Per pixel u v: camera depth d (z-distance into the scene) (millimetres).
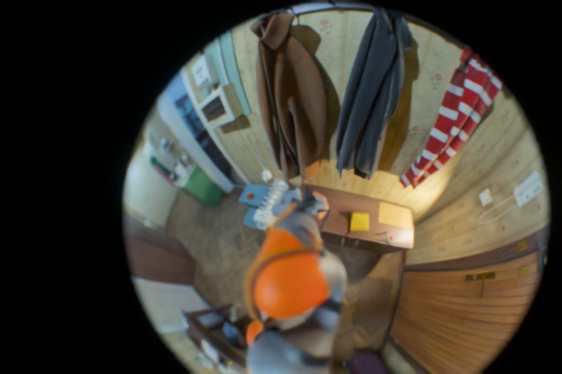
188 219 1254
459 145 251
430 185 615
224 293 923
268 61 100
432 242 827
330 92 303
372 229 812
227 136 501
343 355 754
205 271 978
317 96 274
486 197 322
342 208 864
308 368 62
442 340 270
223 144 566
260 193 1005
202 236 1181
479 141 209
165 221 1055
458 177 457
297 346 93
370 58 108
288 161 523
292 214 229
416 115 297
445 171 473
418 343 431
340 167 480
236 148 620
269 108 245
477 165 314
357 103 238
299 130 365
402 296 987
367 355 652
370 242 824
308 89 253
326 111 339
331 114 399
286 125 330
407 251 1206
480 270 289
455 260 510
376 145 359
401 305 930
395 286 1127
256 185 1042
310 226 226
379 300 1059
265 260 126
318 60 171
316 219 823
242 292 985
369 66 130
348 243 1013
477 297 231
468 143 261
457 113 151
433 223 866
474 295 258
